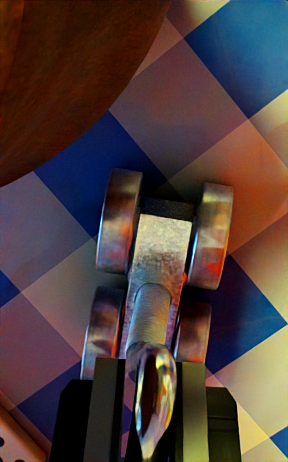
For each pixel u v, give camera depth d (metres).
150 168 0.276
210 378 0.300
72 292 0.293
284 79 0.263
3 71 0.095
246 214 0.279
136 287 0.264
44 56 0.113
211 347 0.296
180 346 0.265
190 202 0.279
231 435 0.191
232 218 0.279
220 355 0.296
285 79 0.263
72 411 0.196
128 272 0.282
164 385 0.190
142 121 0.271
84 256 0.288
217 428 0.193
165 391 0.189
